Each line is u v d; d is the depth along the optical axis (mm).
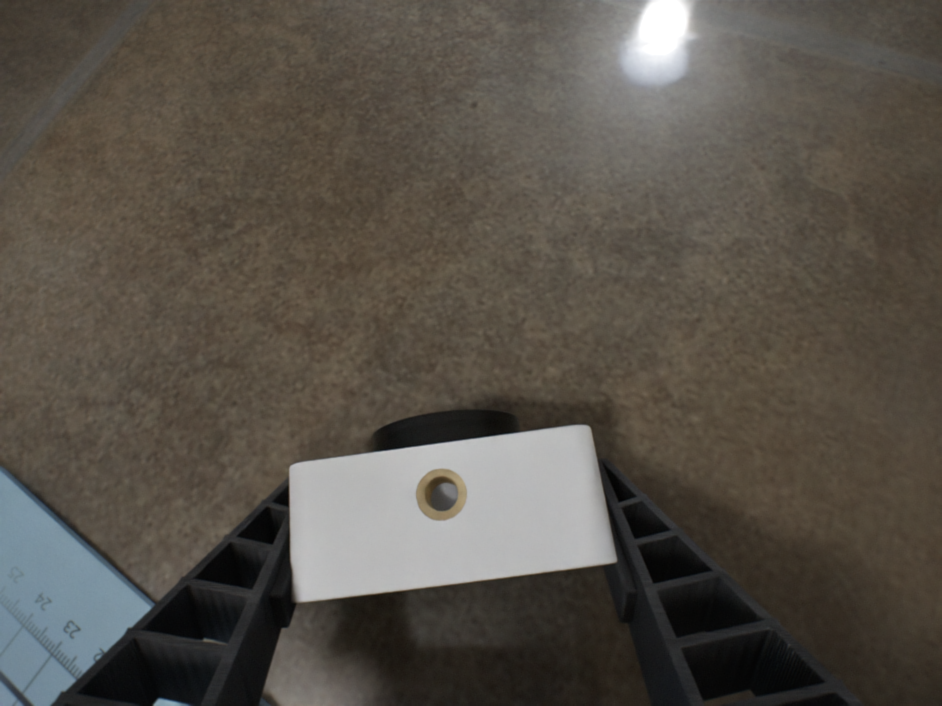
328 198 156
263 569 82
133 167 166
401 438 97
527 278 142
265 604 79
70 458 135
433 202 152
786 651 69
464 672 112
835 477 119
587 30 170
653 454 124
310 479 88
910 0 164
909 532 114
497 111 162
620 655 111
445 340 138
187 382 140
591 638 113
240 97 172
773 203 144
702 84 159
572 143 155
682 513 119
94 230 159
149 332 146
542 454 86
